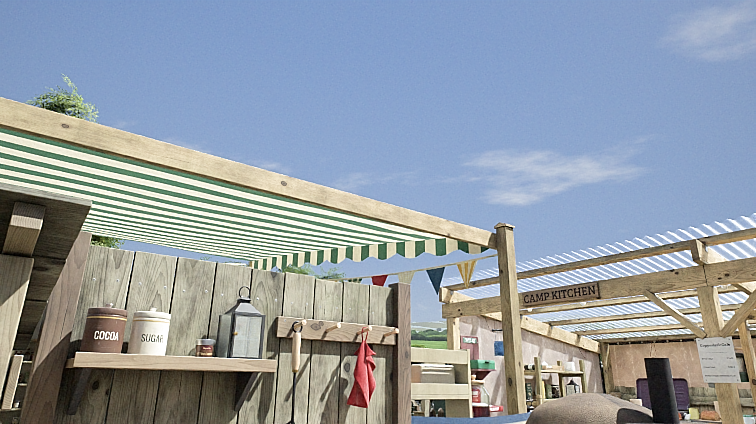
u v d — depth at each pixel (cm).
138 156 188.9
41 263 105.9
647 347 647.4
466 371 254.2
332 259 384.6
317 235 335.7
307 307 184.2
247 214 287.2
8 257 90.3
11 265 90.3
